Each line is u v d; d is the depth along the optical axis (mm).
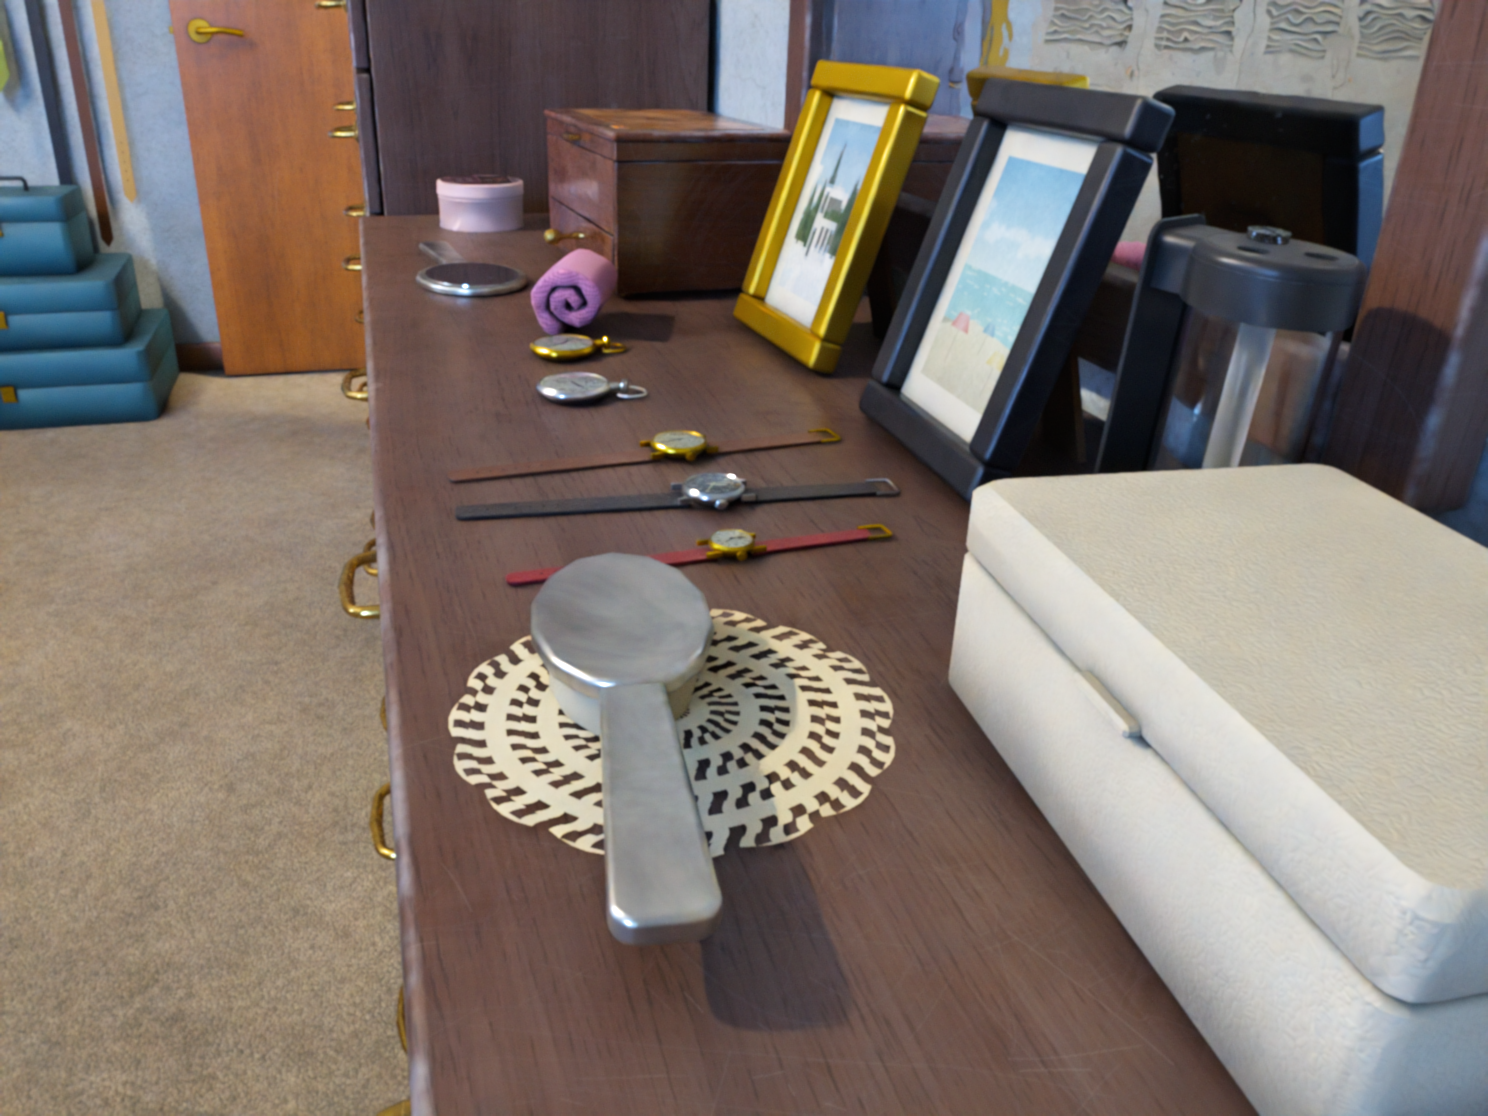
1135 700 300
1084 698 327
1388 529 369
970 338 635
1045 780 354
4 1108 1121
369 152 1420
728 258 1015
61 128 3027
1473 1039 226
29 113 3019
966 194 655
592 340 834
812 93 864
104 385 2914
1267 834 250
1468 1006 221
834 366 802
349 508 2519
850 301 785
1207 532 361
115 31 3002
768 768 377
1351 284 416
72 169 3105
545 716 401
